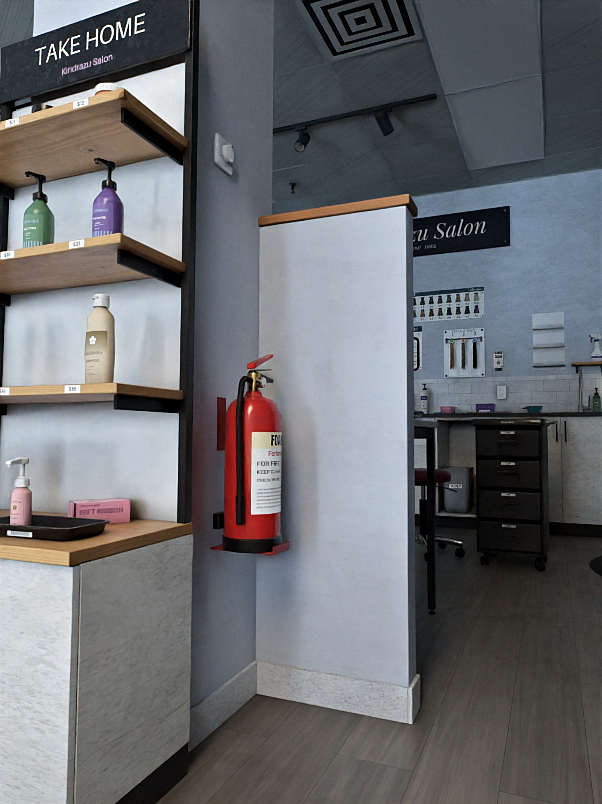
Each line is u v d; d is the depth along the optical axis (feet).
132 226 4.668
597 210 16.268
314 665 5.365
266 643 5.563
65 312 4.889
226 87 5.307
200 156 4.886
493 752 4.532
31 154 4.557
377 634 5.157
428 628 7.436
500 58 11.519
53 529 3.498
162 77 4.639
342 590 5.304
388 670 5.101
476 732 4.836
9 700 3.375
